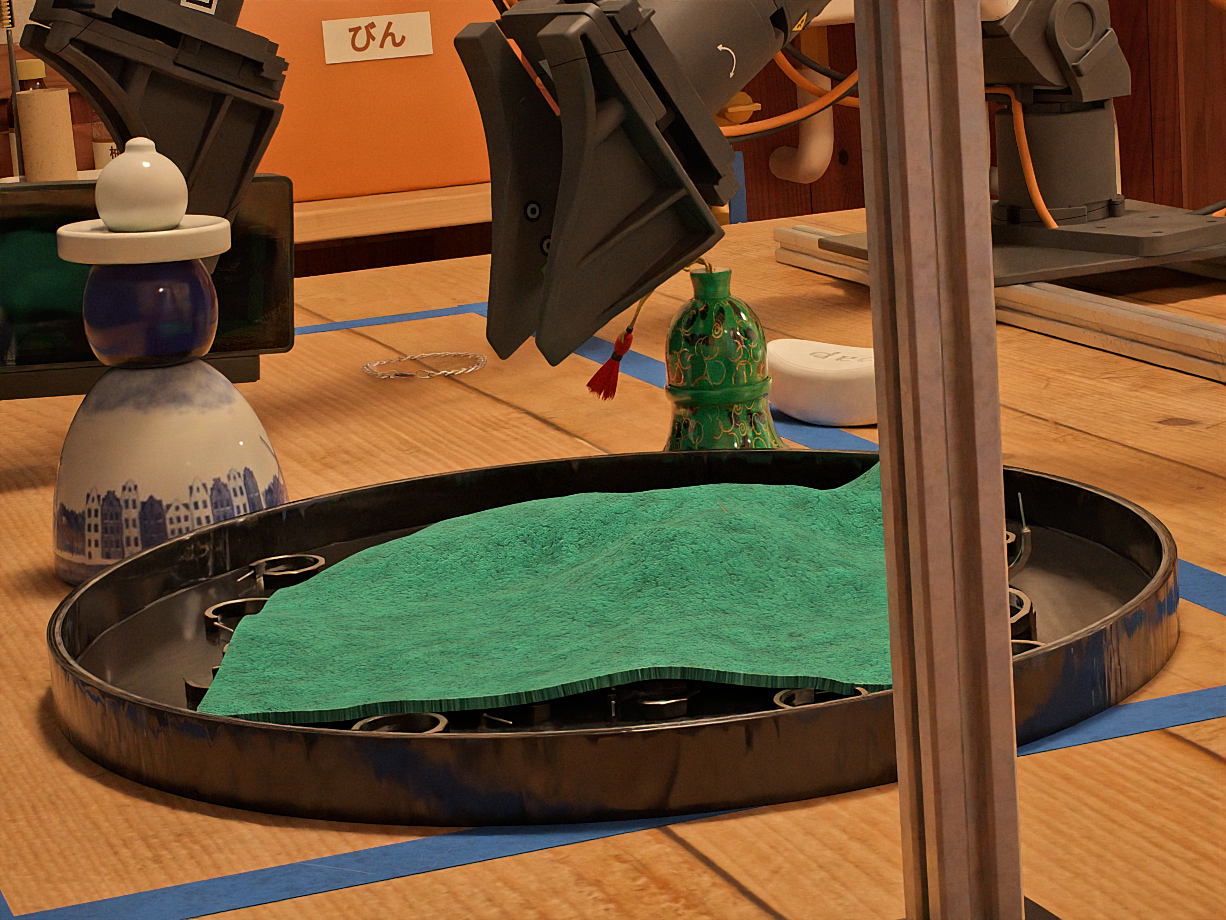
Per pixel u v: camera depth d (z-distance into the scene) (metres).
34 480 1.306
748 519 0.981
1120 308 1.419
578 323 1.104
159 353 1.093
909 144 0.610
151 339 1.090
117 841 0.817
